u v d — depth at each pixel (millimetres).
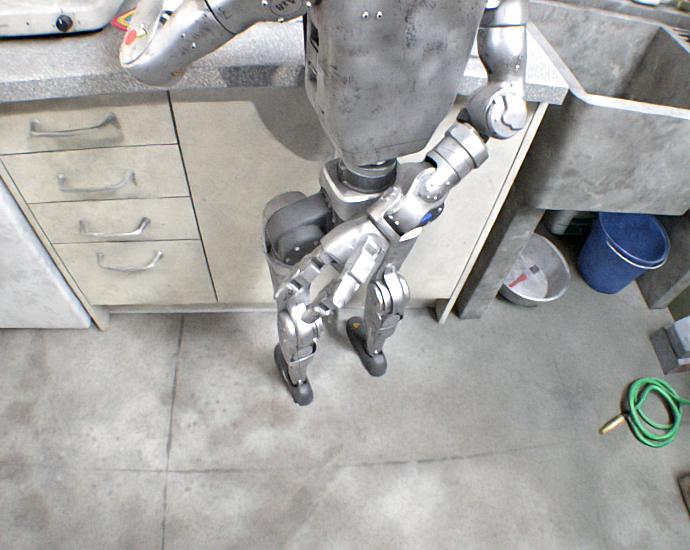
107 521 1050
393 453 1230
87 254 1055
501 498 1173
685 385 1407
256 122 803
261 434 1230
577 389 1377
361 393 1323
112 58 668
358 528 1109
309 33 519
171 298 1241
